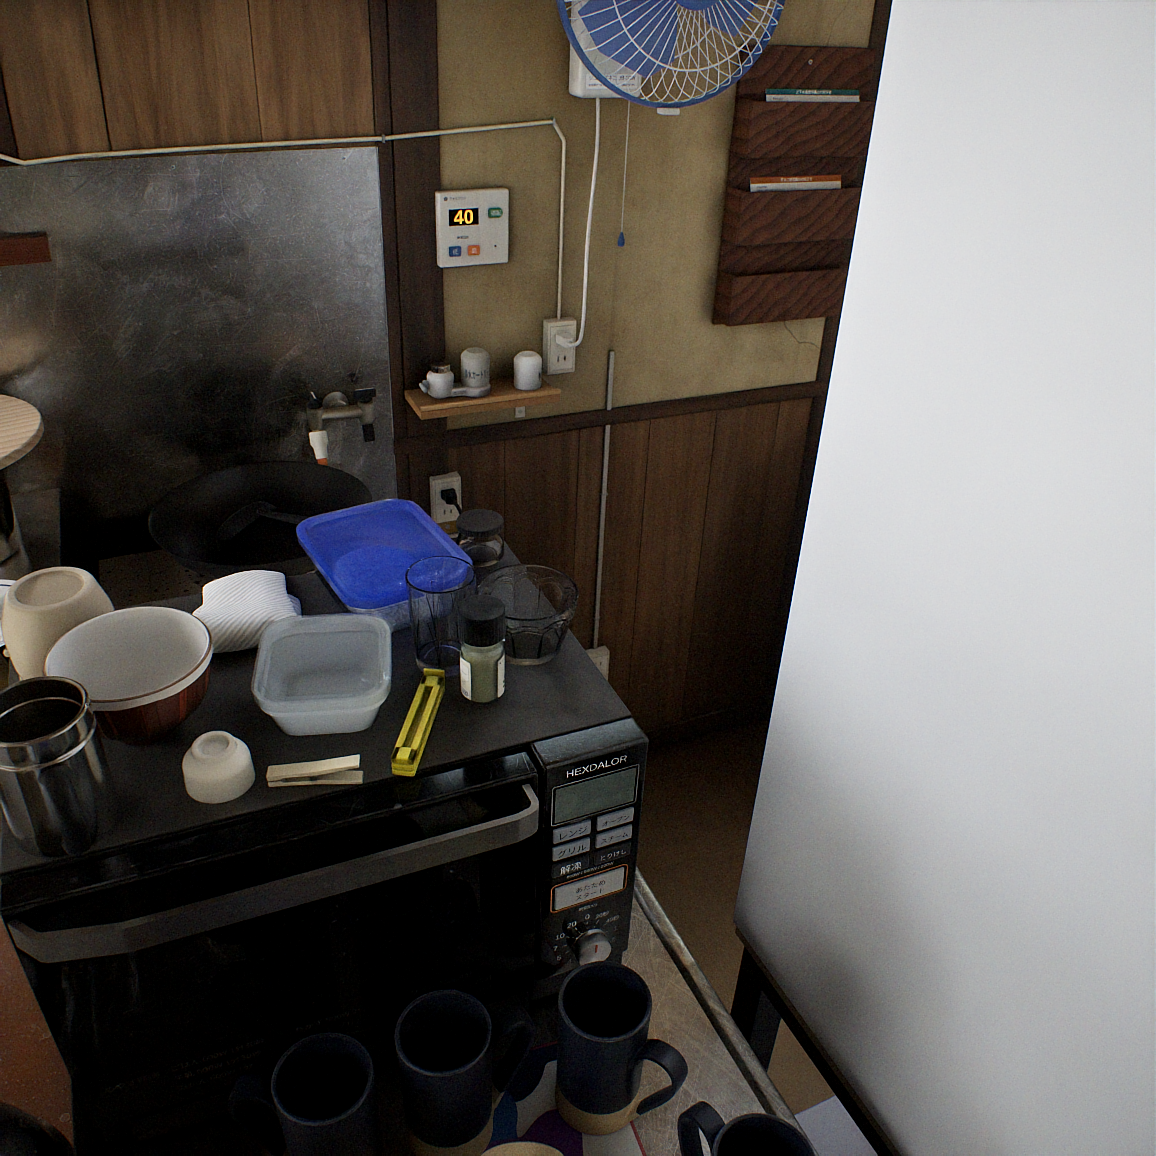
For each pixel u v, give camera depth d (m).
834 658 0.908
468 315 1.821
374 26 1.514
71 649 0.837
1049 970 0.731
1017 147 0.620
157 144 1.479
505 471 2.019
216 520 1.680
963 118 0.654
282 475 1.743
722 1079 0.956
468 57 1.597
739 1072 0.963
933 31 0.660
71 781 0.679
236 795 0.787
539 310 1.873
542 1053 0.970
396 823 0.796
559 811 0.869
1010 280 0.647
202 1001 0.808
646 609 2.363
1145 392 0.574
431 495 1.961
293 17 1.467
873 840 0.905
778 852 1.065
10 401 1.500
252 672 0.925
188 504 1.660
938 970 0.852
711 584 2.408
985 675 0.738
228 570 1.462
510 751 0.859
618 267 1.894
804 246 2.022
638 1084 0.894
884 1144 1.009
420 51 1.558
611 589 2.288
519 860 0.878
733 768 2.564
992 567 0.712
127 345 1.605
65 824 0.671
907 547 0.790
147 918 0.701
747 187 1.903
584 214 1.813
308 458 1.832
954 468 0.727
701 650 2.508
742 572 2.430
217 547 1.613
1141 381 0.575
